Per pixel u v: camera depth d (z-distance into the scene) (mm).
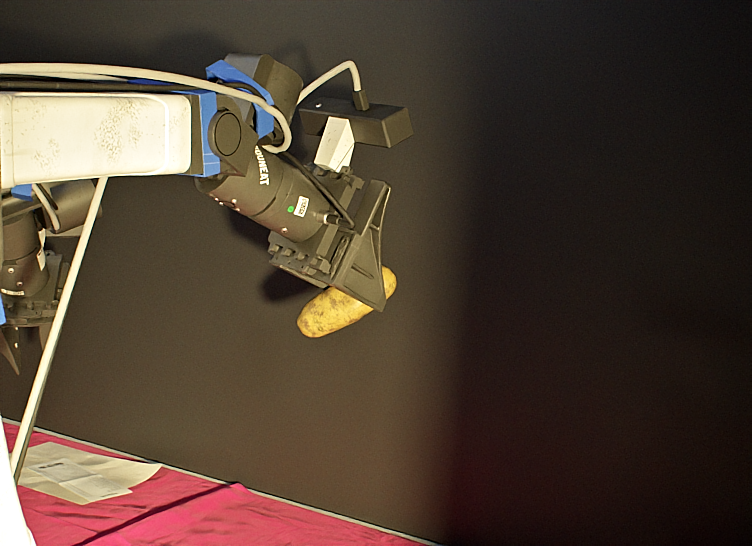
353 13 1189
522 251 1106
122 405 1419
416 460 1191
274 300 1276
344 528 1206
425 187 1159
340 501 1249
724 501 1019
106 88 693
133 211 1382
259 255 1282
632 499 1066
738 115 985
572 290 1081
